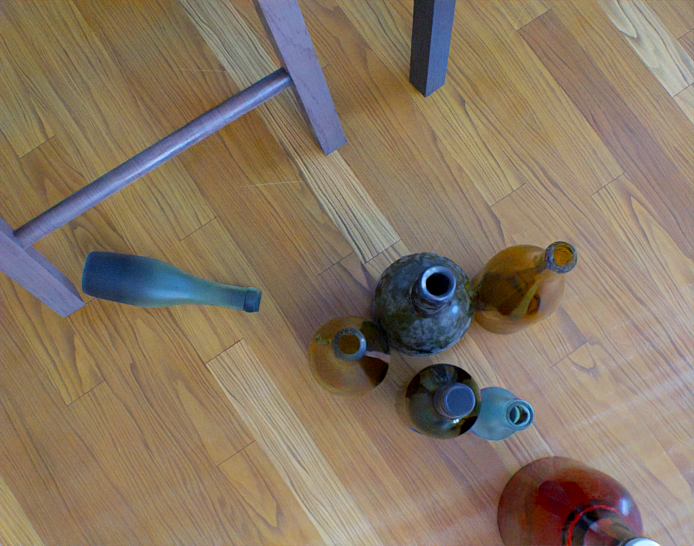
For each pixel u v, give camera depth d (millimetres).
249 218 1018
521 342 990
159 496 970
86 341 999
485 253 1007
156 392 989
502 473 968
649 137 1026
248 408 984
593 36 1047
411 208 1017
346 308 1000
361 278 1005
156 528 965
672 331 989
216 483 972
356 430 978
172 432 981
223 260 1011
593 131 1028
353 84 1042
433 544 957
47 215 816
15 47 1058
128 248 1015
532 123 1031
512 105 1035
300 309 1001
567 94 1036
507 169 1022
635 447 970
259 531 963
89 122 1041
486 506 963
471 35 1049
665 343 987
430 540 958
